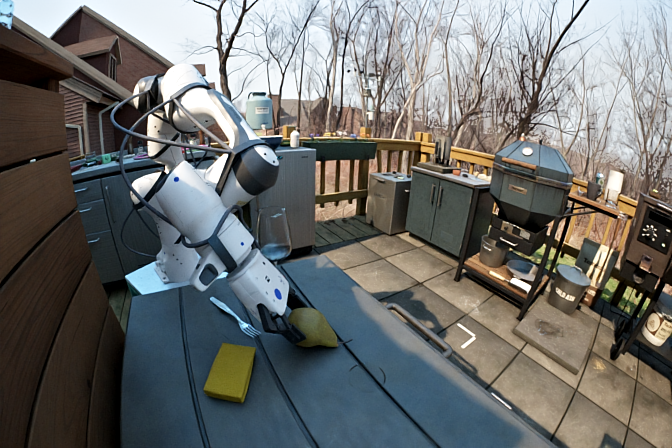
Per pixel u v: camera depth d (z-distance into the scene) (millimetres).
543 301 1467
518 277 1463
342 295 652
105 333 483
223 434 300
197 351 449
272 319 428
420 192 2265
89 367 347
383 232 2672
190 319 532
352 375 427
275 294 425
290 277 723
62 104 341
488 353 1165
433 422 328
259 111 1791
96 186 1138
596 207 906
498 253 1633
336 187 2806
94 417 284
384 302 1618
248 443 294
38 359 197
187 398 348
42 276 267
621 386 688
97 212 1187
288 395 384
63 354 271
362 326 549
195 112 442
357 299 638
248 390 384
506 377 998
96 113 5054
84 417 252
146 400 322
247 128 434
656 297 647
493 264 1684
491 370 1057
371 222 2792
